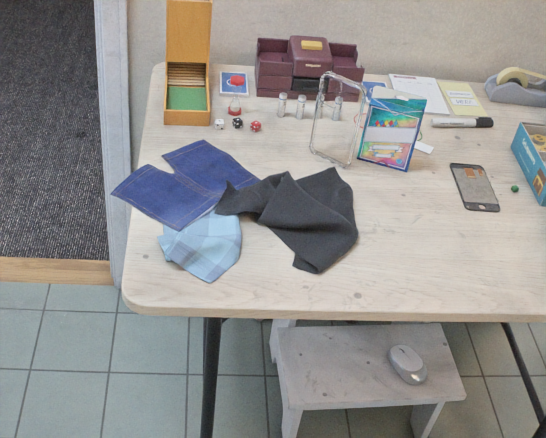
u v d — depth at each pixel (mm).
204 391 1228
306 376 1455
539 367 1849
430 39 1464
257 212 1056
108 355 1743
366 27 1439
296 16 1414
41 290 1885
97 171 2310
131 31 1416
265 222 1059
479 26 1448
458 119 1346
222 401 1675
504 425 1694
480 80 1539
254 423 1636
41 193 2196
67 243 2035
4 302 1837
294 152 1231
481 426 1687
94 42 3003
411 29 1446
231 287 966
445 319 980
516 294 1011
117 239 1792
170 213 1062
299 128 1292
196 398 1673
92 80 2755
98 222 2119
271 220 1057
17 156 2330
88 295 1890
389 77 1477
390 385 1457
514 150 1301
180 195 1101
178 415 1631
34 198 2174
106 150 1613
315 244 1044
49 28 3069
